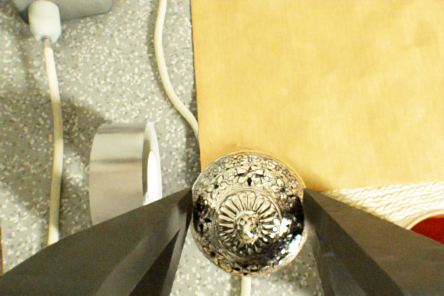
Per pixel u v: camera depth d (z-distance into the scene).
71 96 0.343
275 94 0.341
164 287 0.115
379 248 0.087
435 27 0.363
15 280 0.073
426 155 0.325
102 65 0.353
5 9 0.369
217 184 0.135
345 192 0.316
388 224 0.101
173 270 0.124
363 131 0.331
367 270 0.085
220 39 0.360
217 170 0.154
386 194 0.316
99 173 0.233
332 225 0.108
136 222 0.105
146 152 0.254
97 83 0.347
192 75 0.351
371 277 0.083
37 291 0.072
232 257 0.130
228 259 0.131
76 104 0.341
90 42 0.360
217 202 0.132
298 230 0.133
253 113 0.336
